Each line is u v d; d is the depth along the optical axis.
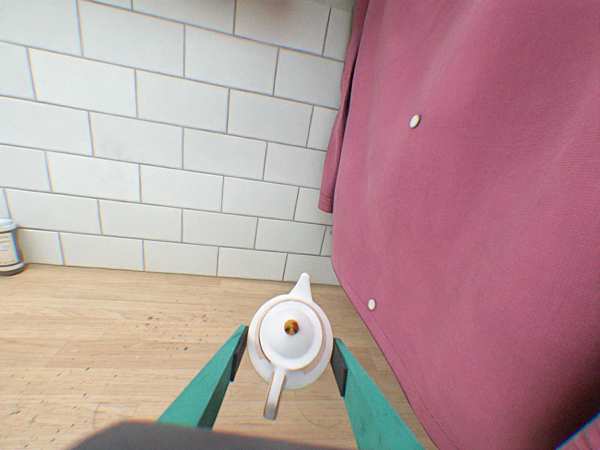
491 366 0.118
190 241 0.484
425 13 0.219
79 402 0.259
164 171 0.432
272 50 0.388
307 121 0.432
